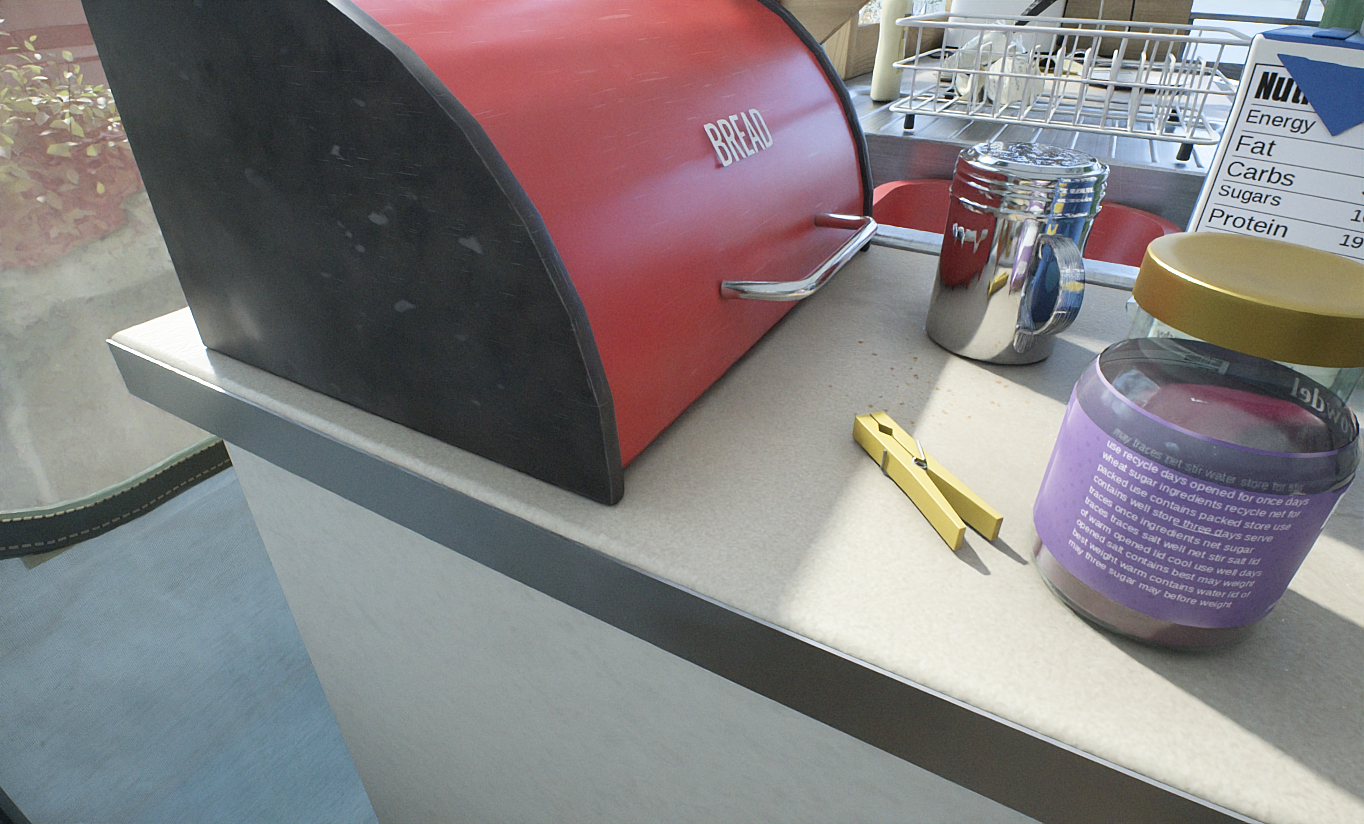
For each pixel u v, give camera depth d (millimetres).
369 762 485
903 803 224
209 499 526
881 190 769
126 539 478
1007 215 316
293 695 639
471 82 231
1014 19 1023
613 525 249
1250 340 160
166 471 490
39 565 433
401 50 212
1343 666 198
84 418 2317
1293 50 214
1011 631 210
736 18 402
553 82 259
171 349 360
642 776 300
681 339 285
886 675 200
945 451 289
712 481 271
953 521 235
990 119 844
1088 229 324
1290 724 182
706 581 227
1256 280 168
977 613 216
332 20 216
